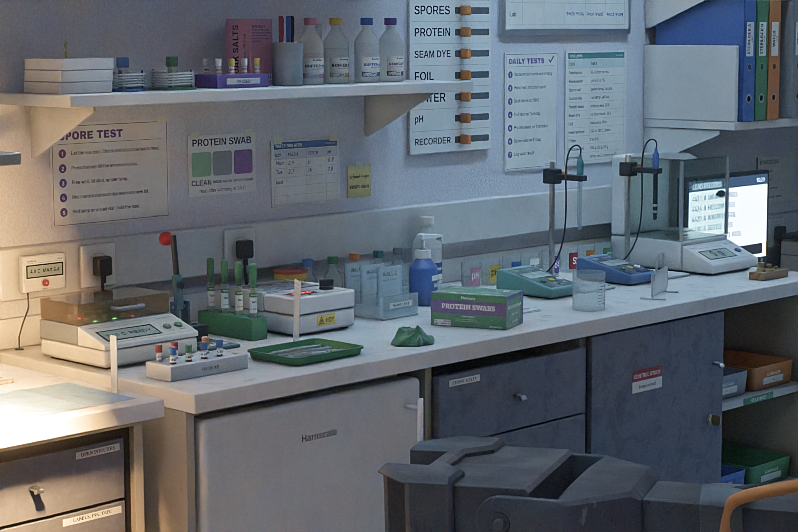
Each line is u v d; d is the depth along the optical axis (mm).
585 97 4788
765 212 5167
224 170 3922
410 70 4295
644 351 4039
